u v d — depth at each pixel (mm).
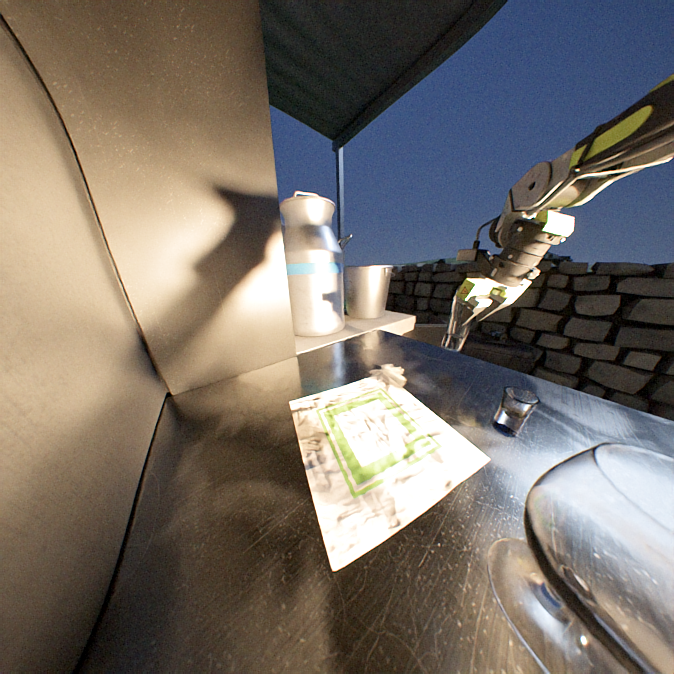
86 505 118
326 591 117
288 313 458
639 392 991
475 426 255
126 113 207
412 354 494
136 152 226
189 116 246
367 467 209
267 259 389
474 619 99
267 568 130
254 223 353
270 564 132
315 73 1080
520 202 231
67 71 174
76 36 172
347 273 838
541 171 192
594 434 217
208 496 181
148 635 97
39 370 114
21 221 124
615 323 1028
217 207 309
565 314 1233
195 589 116
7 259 109
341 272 647
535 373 1404
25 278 119
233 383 391
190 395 352
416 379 380
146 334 299
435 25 793
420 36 839
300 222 553
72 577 95
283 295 436
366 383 370
